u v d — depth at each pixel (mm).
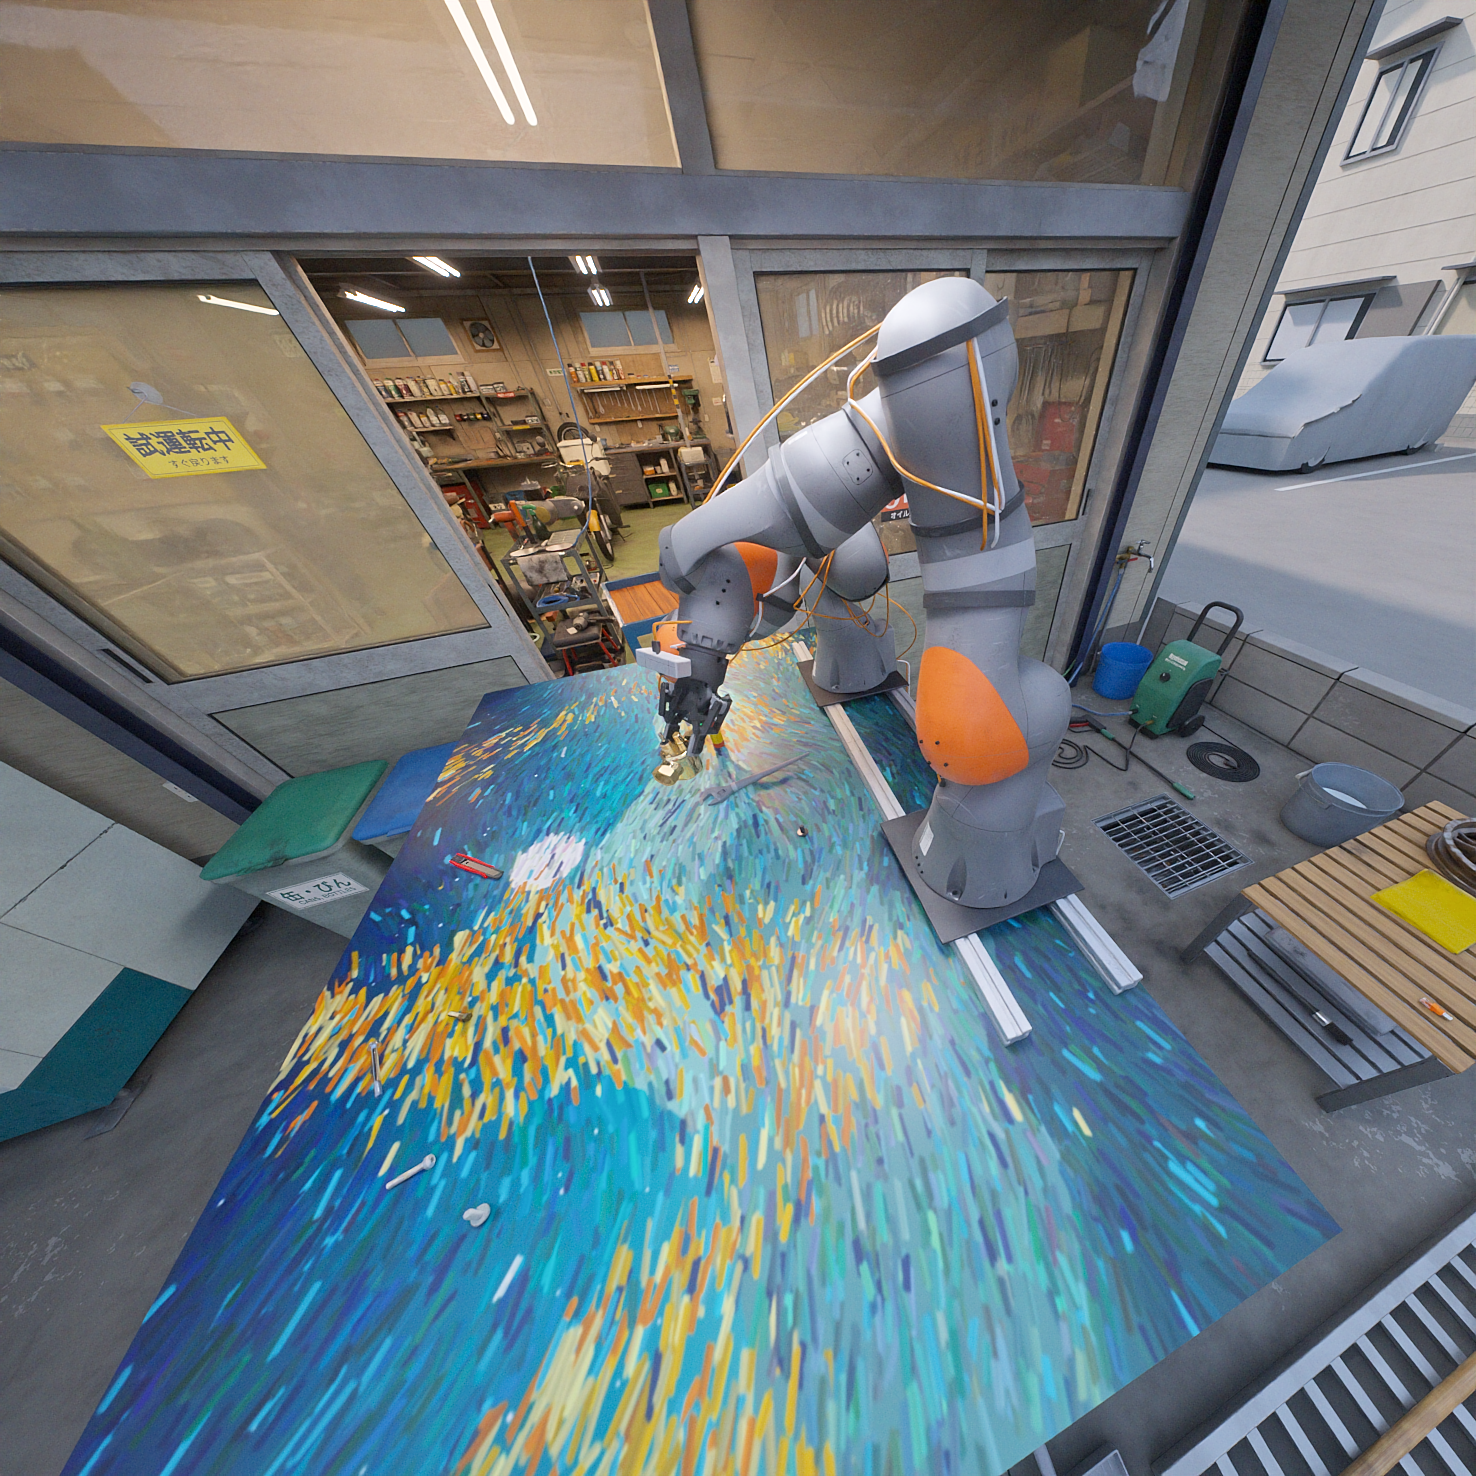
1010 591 509
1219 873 1679
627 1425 442
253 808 1537
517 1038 714
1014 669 545
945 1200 549
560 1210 561
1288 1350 863
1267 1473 752
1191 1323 470
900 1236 528
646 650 655
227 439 1080
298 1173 602
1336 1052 1124
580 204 1028
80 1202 1125
